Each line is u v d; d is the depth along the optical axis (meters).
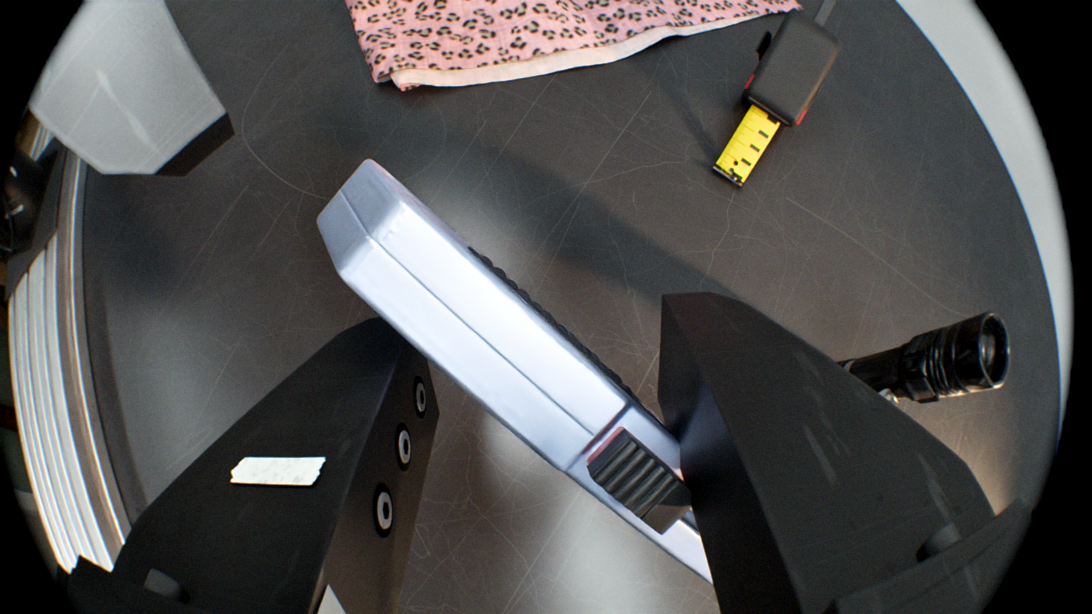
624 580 0.224
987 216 0.267
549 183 0.268
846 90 0.287
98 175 0.282
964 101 0.294
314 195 0.269
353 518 0.057
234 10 0.312
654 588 0.223
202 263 0.262
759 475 0.052
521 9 0.281
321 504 0.054
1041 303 0.251
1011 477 0.220
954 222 0.265
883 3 0.318
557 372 0.084
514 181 0.269
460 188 0.268
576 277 0.257
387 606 0.062
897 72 0.295
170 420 0.241
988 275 0.256
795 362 0.071
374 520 0.063
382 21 0.289
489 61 0.284
